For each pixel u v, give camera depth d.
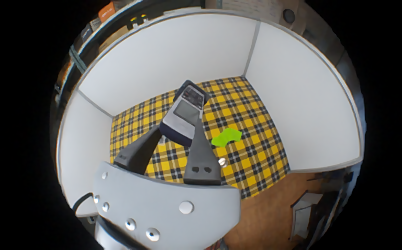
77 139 0.197
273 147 0.557
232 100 0.701
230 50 0.532
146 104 0.724
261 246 0.500
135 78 0.501
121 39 0.200
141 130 0.634
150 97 0.738
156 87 0.668
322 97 0.183
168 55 0.460
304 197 0.732
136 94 0.635
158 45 0.368
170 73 0.600
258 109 0.669
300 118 0.364
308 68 0.201
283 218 0.746
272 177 0.481
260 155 0.544
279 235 0.542
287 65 0.324
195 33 0.369
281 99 0.481
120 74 0.401
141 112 0.696
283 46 0.271
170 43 0.386
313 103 0.249
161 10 0.299
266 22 0.242
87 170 0.228
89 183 0.194
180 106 0.129
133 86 0.552
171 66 0.548
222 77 0.789
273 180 0.472
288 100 0.424
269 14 0.352
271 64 0.439
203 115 0.660
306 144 0.337
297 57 0.231
